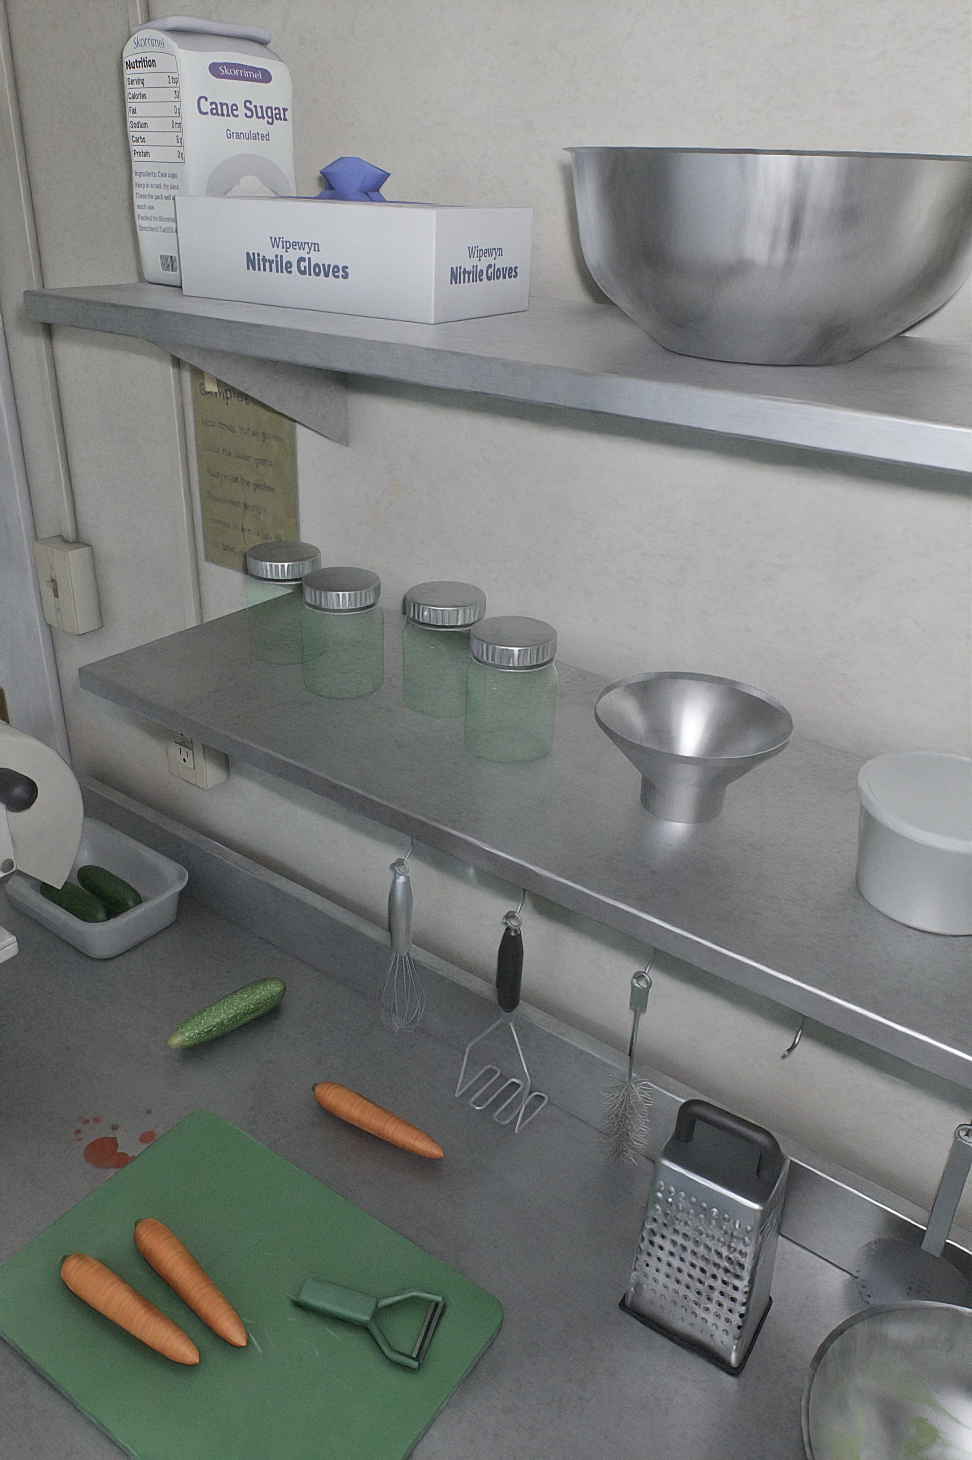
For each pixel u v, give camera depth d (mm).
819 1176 1008
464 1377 922
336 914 1334
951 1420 885
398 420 1056
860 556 829
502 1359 943
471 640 834
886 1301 962
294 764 849
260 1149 1122
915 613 819
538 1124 1177
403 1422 881
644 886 713
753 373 586
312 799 1346
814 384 559
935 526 789
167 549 1349
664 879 720
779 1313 989
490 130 892
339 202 771
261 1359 924
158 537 1351
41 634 1569
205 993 1348
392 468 1082
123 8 1086
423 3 889
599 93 827
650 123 812
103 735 1596
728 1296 911
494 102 882
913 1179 999
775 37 741
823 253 533
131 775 1587
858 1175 1005
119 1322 933
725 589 907
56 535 1477
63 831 1265
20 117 1234
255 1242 1025
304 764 845
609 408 577
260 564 971
